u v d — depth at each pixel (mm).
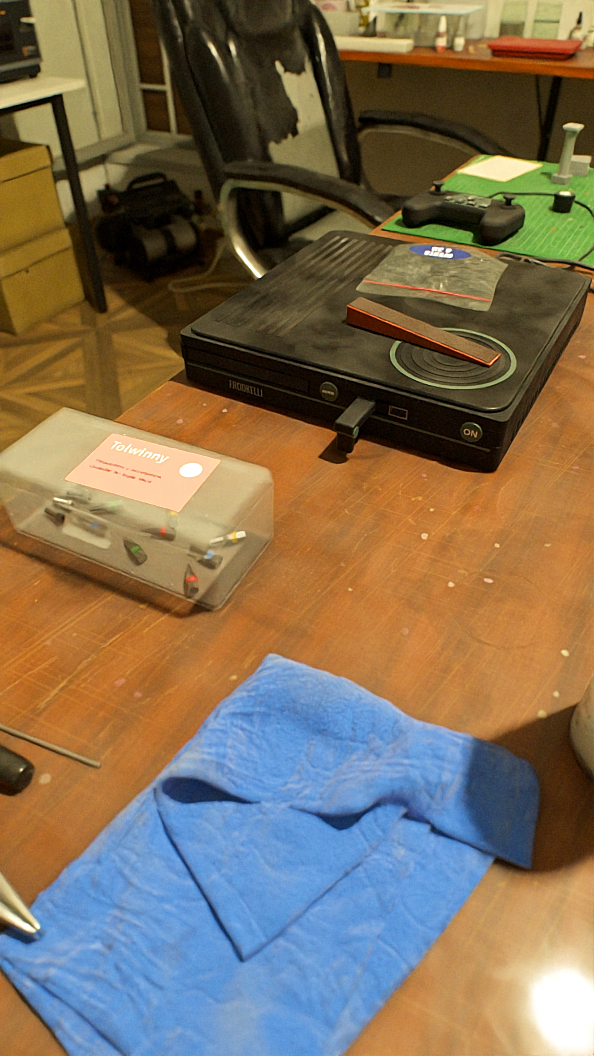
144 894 300
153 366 2147
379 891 299
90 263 2314
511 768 328
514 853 309
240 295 654
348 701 351
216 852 308
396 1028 265
